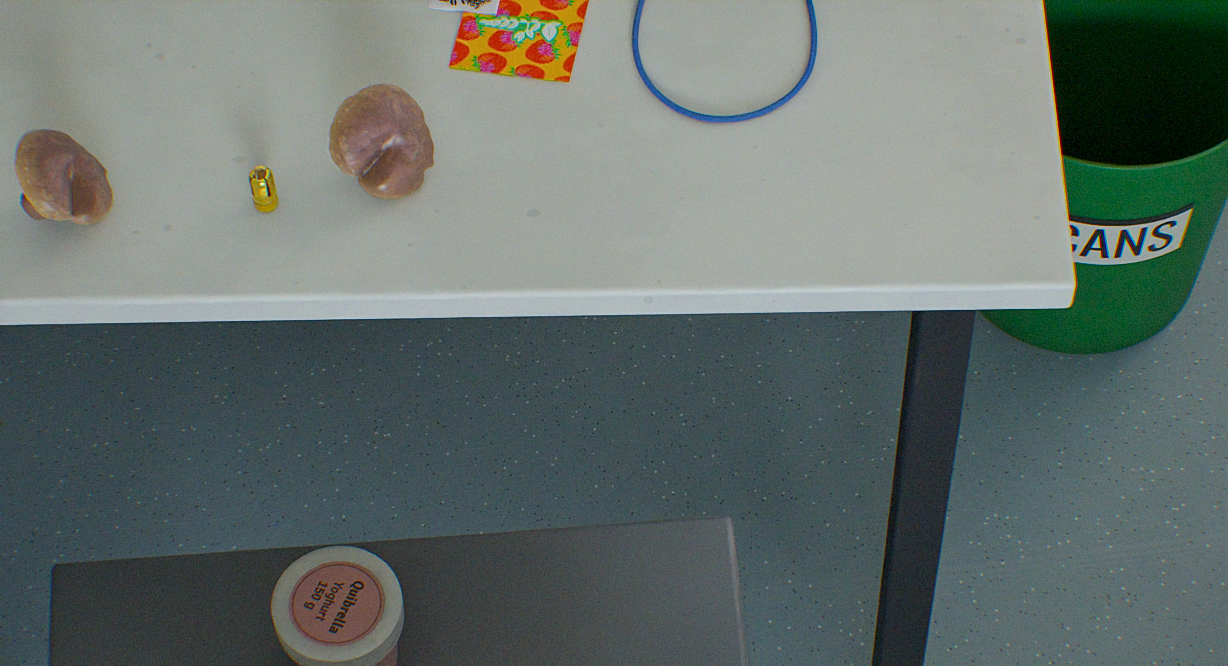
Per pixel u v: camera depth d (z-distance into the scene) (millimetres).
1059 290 1390
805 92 1457
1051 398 2224
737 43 1476
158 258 1410
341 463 2208
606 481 2193
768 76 1463
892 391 2231
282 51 1481
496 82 1466
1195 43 2185
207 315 1408
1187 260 2164
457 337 2270
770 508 2176
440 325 2277
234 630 1622
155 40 1488
